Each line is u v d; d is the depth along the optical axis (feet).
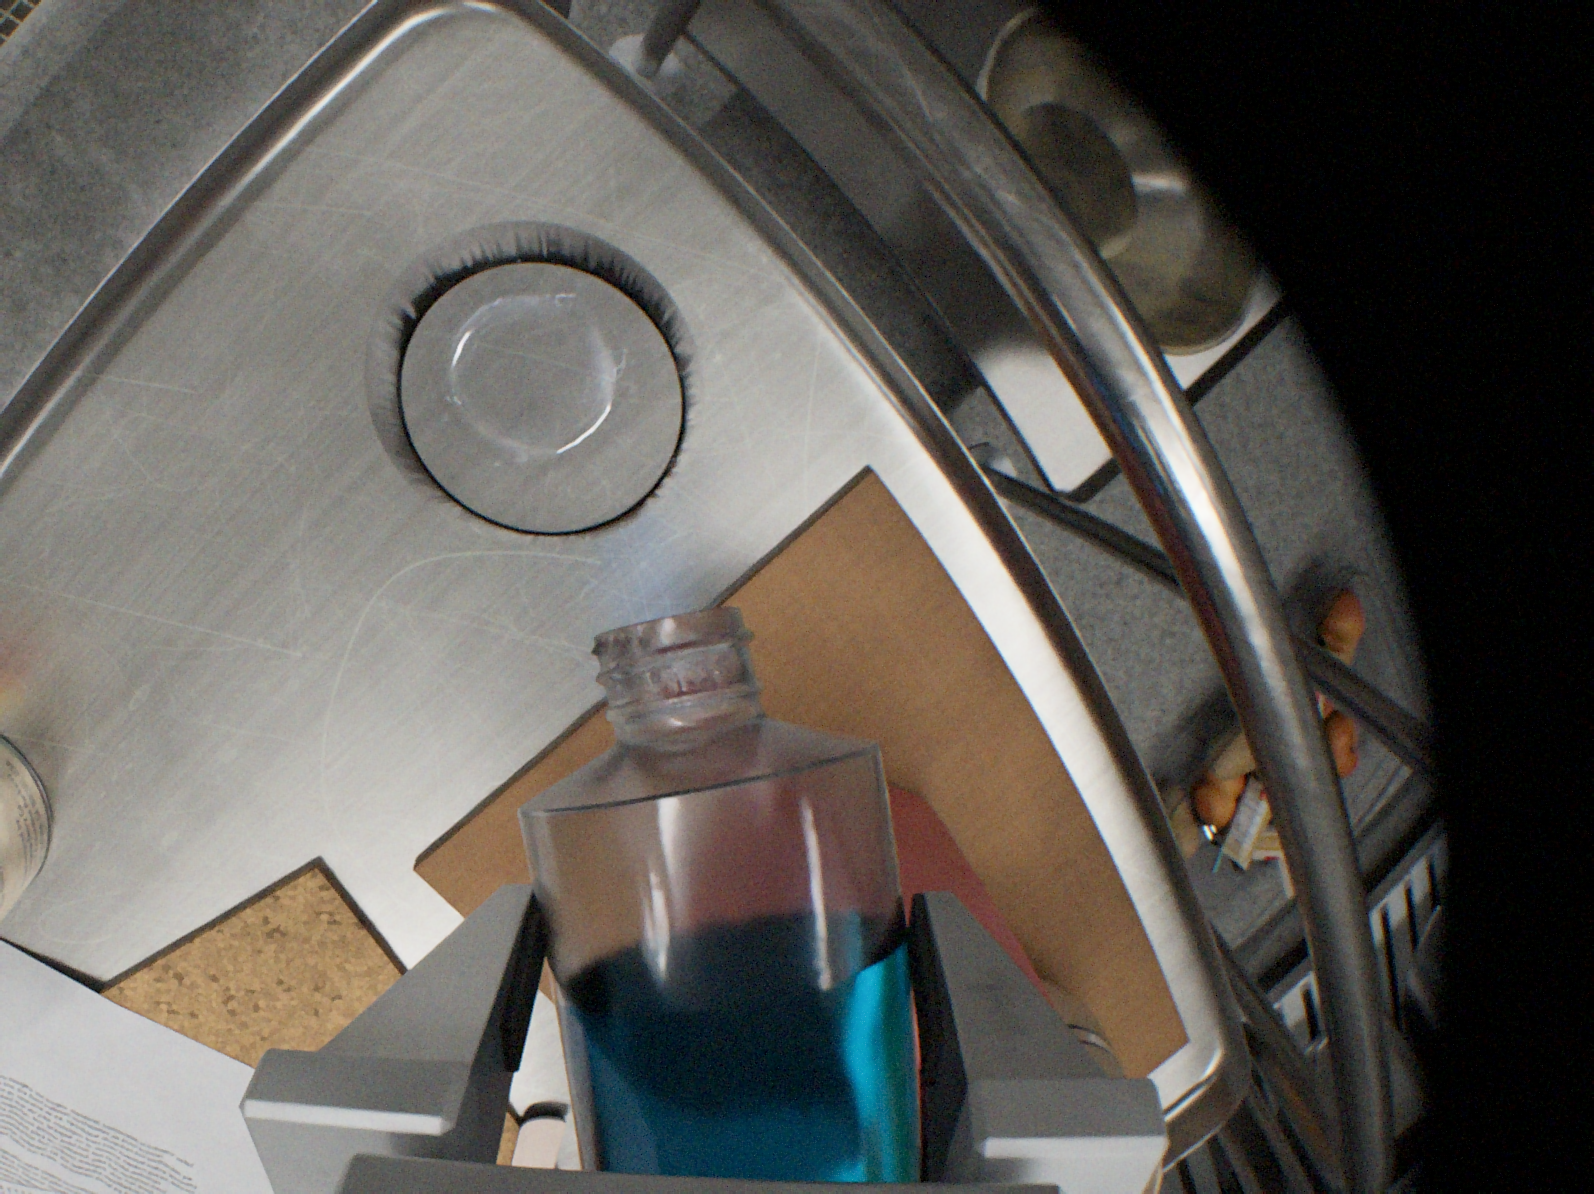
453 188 0.869
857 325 0.799
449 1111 0.424
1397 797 2.768
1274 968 3.427
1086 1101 0.319
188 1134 1.541
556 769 1.148
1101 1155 0.304
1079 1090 0.324
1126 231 1.753
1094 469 2.180
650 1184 0.360
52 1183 1.663
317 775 1.232
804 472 0.929
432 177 0.868
